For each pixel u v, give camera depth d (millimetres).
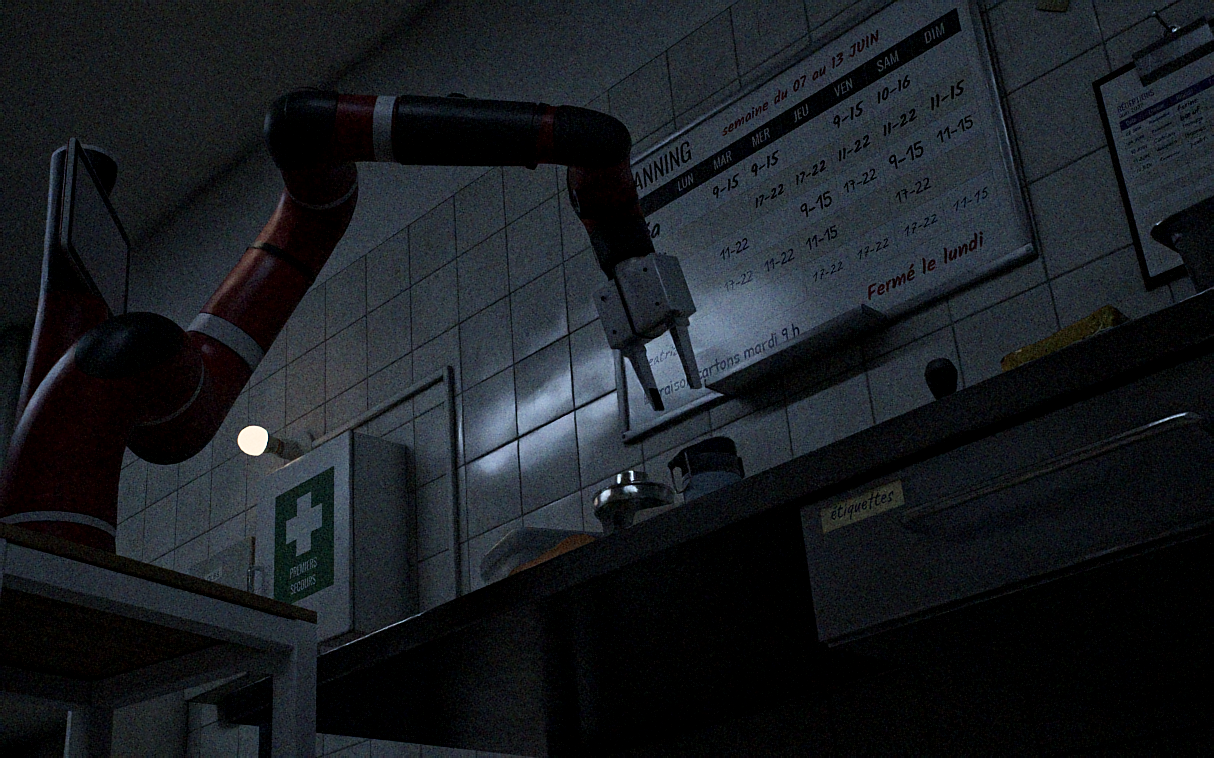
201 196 3934
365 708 1985
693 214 2542
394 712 2018
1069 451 1165
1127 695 1627
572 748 2321
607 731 2231
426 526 2871
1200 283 1233
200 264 3839
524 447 2718
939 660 1428
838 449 1365
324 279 3378
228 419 3531
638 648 1823
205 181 3902
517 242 2891
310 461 2960
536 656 1820
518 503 2691
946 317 2118
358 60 3500
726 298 2434
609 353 2616
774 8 2535
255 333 2039
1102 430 1195
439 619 1722
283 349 3431
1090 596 1265
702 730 2249
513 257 2888
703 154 2562
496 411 2805
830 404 2229
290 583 2899
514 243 2897
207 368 1978
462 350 2932
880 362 2182
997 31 2183
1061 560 1193
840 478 1356
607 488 2107
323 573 2827
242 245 3702
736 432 2351
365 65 3488
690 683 2003
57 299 1828
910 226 2198
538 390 2731
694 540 1475
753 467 2307
